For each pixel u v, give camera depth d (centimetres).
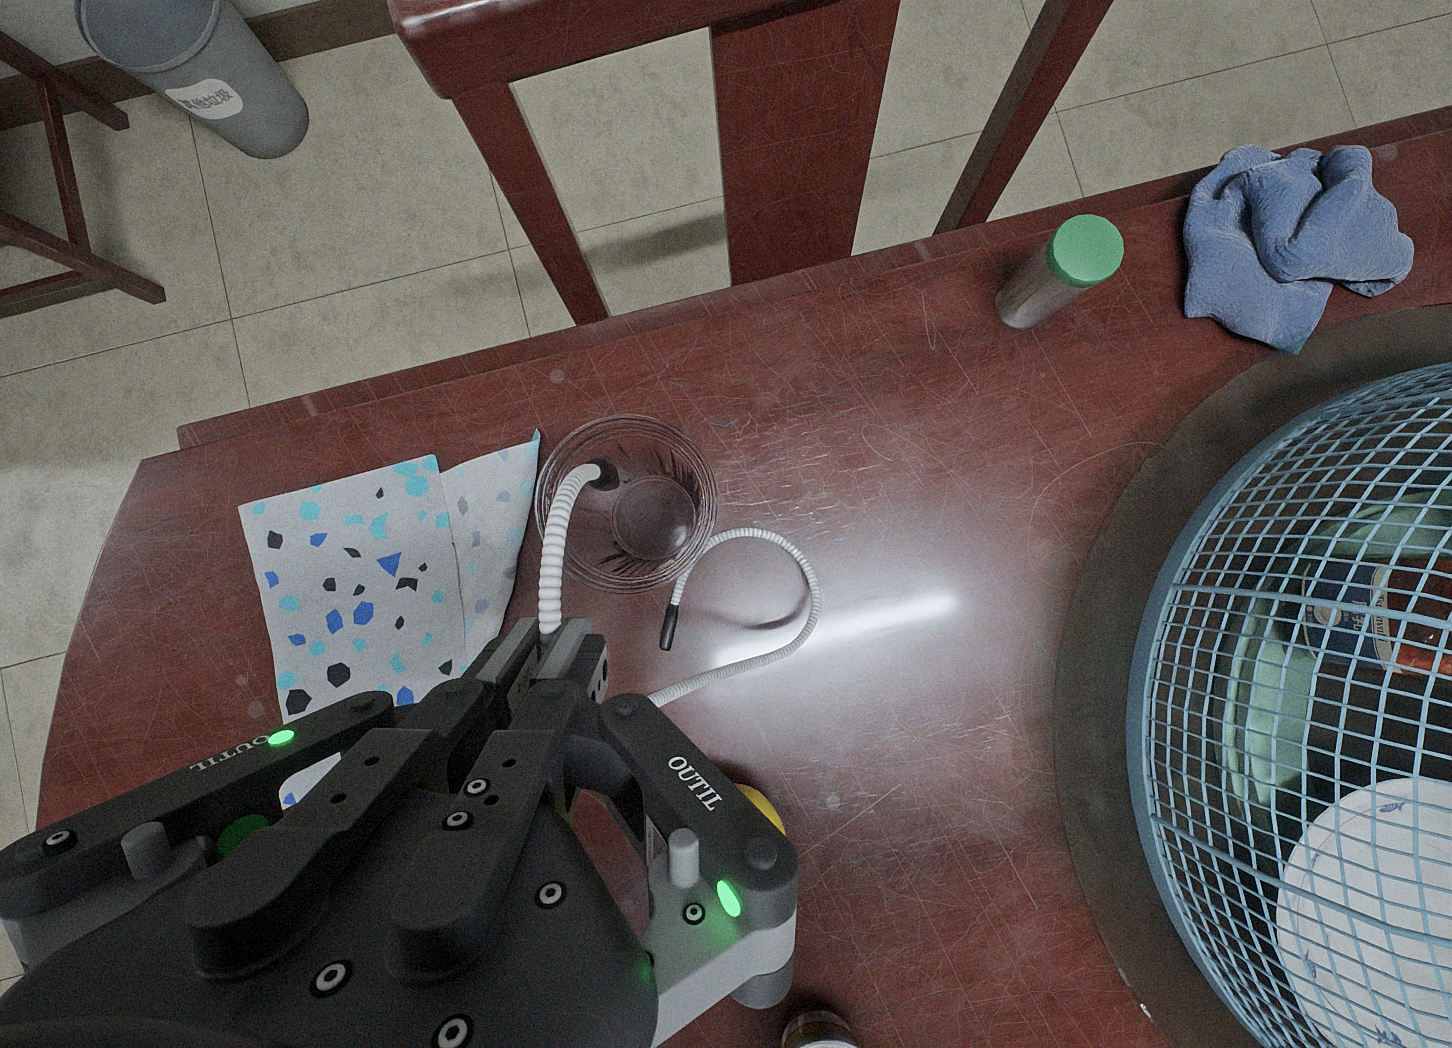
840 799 40.9
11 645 117.9
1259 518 33.3
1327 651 27.3
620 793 12.7
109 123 122.7
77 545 119.1
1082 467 42.3
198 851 10.0
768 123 40.4
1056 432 42.5
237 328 121.9
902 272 43.4
